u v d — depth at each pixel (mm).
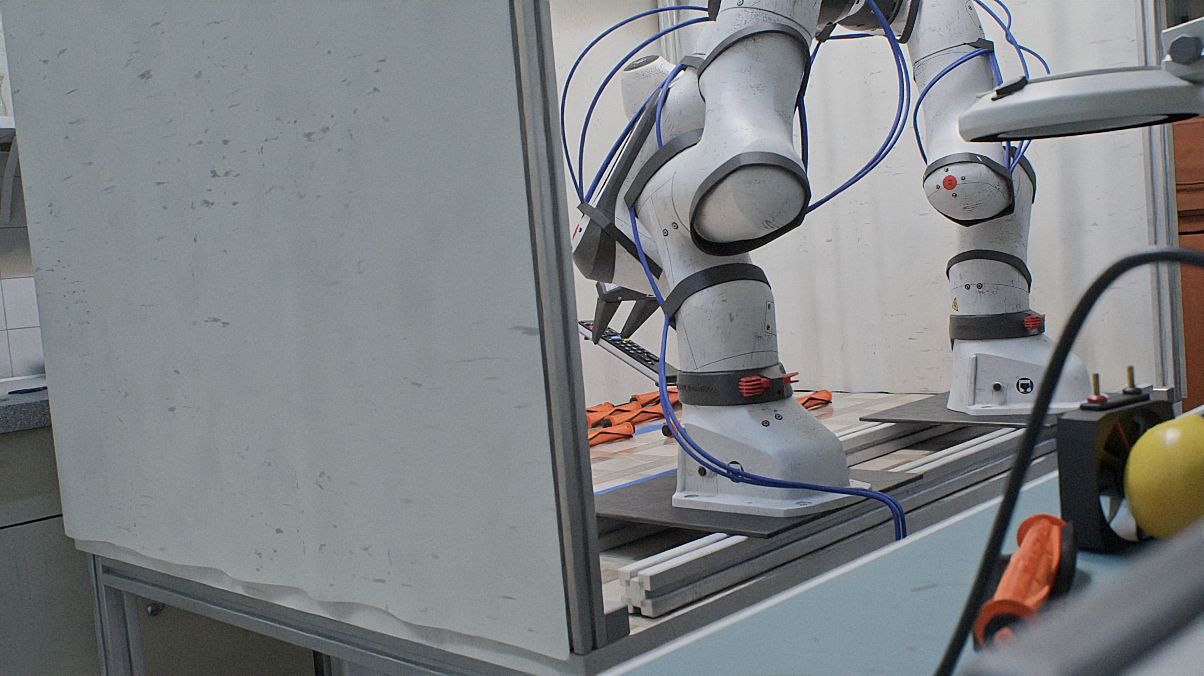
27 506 1823
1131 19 1963
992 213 1717
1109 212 2018
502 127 943
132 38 1367
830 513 1206
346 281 1130
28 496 1824
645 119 1492
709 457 1202
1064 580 601
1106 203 2020
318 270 1163
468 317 1003
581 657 971
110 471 1550
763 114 1249
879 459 1683
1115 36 1981
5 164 2349
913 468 1415
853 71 2340
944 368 2265
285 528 1266
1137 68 835
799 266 2484
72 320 1578
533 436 958
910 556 705
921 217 2268
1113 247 2020
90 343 1551
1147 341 2003
